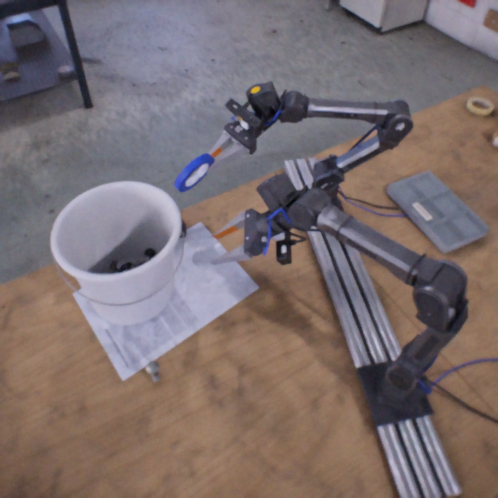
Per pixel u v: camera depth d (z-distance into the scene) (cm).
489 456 101.3
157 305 121.4
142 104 339.0
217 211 152.2
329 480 98.2
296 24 429.6
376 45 403.0
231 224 112.3
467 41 402.8
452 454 101.6
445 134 181.7
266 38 410.7
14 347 118.7
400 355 100.3
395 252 83.8
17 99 341.8
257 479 98.3
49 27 369.5
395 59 386.6
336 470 99.6
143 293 112.9
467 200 156.8
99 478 97.9
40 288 131.3
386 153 173.4
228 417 107.5
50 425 105.4
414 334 122.4
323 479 98.3
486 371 115.1
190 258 138.8
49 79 316.7
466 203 155.8
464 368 115.8
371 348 116.5
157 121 325.0
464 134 181.8
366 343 119.4
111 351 118.4
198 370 115.3
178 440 103.8
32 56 337.9
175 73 369.1
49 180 282.6
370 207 154.1
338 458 101.3
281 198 96.6
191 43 403.2
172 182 282.2
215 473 99.1
